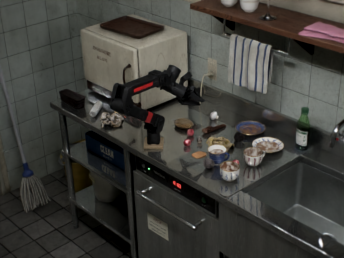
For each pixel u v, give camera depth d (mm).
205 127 3013
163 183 2846
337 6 2513
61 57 3997
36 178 3845
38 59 3882
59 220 3793
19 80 3839
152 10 3390
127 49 2997
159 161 2740
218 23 3047
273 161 2718
